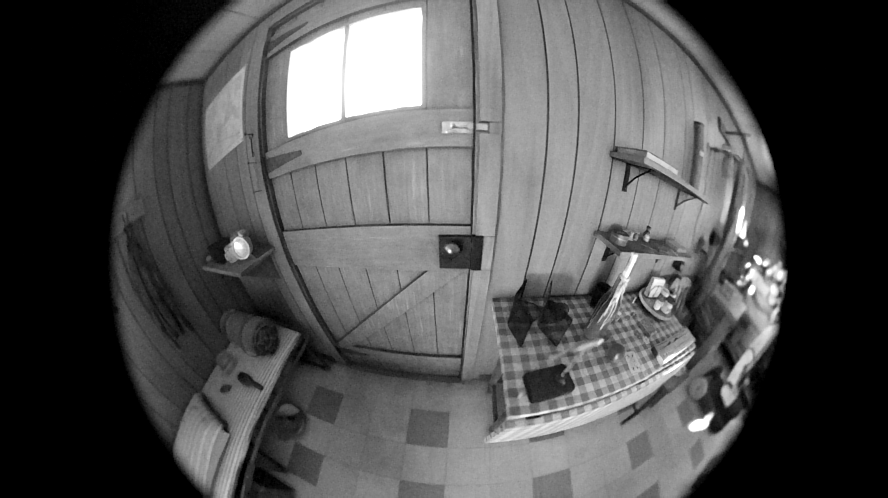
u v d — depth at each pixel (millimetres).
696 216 403
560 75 304
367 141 449
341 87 364
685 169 322
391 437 742
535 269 637
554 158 443
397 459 629
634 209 476
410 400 960
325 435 664
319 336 980
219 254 481
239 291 807
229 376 443
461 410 908
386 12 215
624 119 324
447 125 411
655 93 215
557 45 246
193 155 284
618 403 350
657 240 508
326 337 944
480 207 523
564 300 665
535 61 294
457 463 624
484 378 1068
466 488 490
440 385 1057
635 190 440
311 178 518
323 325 907
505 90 359
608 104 315
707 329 339
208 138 313
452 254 546
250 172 466
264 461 328
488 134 417
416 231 590
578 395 344
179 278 314
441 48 309
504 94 365
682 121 215
